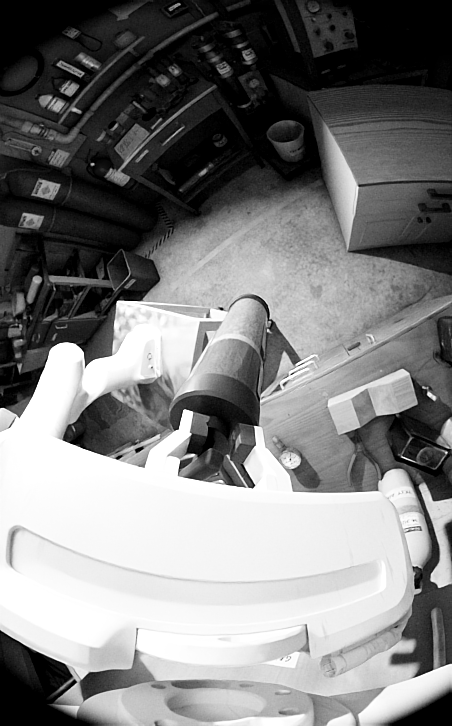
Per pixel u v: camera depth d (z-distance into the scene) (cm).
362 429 57.4
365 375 54.8
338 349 109.8
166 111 61.6
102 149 89.0
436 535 31.6
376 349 52.4
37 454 5.8
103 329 226.3
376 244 109.3
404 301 114.5
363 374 54.9
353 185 57.3
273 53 41.0
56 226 107.9
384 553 6.6
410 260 106.7
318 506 8.3
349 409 52.3
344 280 127.8
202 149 119.6
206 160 120.9
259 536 6.6
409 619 8.5
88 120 60.9
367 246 112.5
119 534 5.1
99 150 88.4
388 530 7.7
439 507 38.5
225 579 5.0
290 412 65.2
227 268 157.1
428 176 39.8
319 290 135.6
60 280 128.6
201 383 13.6
